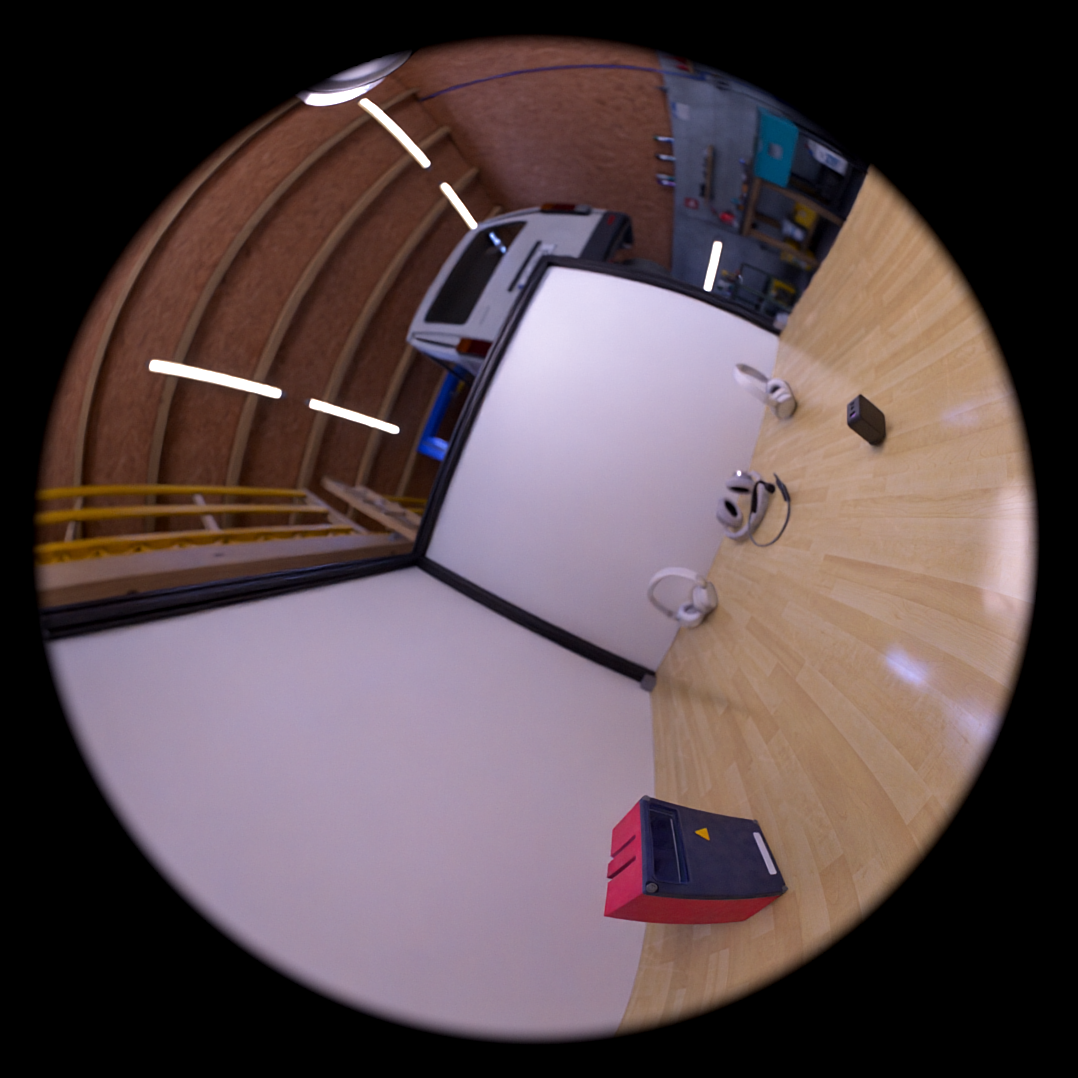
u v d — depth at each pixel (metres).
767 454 0.664
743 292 2.813
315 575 0.654
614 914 0.106
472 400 1.004
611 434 0.913
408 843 0.234
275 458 2.419
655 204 2.076
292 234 1.202
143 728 0.099
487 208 2.818
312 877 0.123
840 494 0.307
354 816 0.235
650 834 0.165
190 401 1.274
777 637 0.364
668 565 0.886
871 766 0.094
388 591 0.835
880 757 0.090
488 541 1.044
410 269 2.641
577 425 0.941
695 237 2.296
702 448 0.837
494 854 0.261
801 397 0.501
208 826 0.083
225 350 1.375
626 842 0.180
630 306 0.860
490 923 0.153
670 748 0.509
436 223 2.424
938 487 0.109
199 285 0.752
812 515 0.378
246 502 2.254
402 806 0.285
